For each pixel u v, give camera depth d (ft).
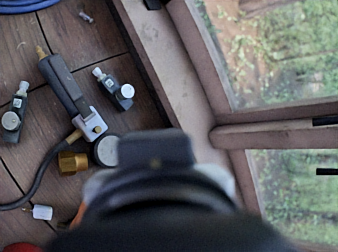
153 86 1.307
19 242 0.707
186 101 1.275
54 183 0.900
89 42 1.067
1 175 0.706
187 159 0.231
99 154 1.006
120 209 0.165
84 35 1.043
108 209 0.165
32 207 0.800
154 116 1.383
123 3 0.973
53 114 0.923
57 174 0.917
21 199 0.743
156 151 0.227
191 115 1.299
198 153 1.326
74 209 0.958
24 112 0.791
